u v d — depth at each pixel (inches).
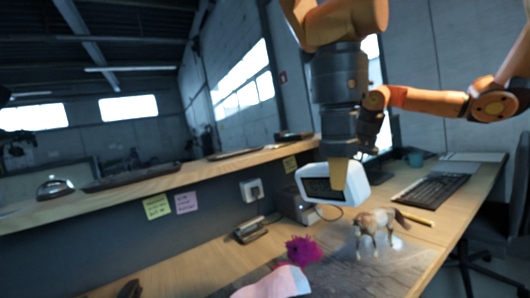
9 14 158.39
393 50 59.19
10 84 276.54
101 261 23.24
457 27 45.35
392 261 19.07
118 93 349.41
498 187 42.94
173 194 27.68
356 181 11.93
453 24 45.86
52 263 20.84
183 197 28.33
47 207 14.76
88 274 22.51
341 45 10.15
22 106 286.88
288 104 110.41
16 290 19.09
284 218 33.12
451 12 45.61
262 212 34.99
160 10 203.48
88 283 22.47
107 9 182.40
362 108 25.25
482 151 46.23
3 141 199.38
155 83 409.85
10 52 208.56
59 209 14.57
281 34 102.60
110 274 23.65
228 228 31.73
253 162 23.33
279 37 104.52
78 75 314.15
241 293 18.73
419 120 57.24
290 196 30.40
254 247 26.35
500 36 39.45
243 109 158.56
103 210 23.53
